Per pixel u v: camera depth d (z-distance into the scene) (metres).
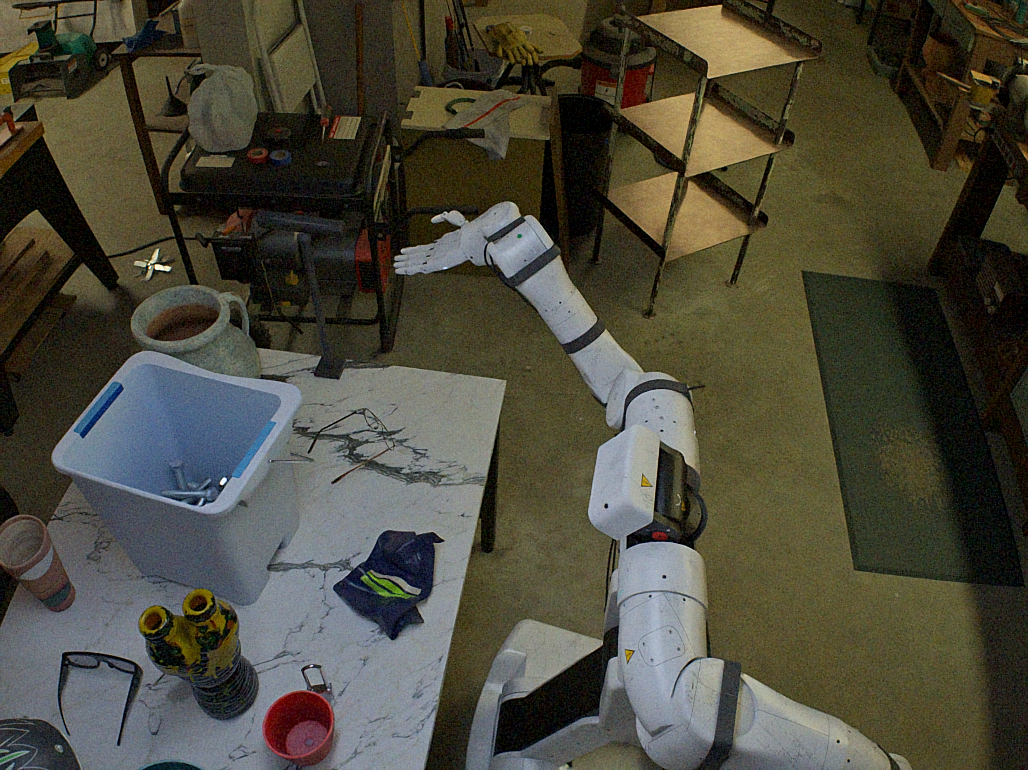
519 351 2.906
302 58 3.024
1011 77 2.512
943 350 3.026
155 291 3.034
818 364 2.941
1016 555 2.361
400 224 2.386
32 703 1.197
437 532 1.501
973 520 2.452
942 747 1.925
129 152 3.763
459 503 1.551
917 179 3.981
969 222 3.158
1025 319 2.893
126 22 4.434
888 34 5.527
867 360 2.959
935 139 4.337
